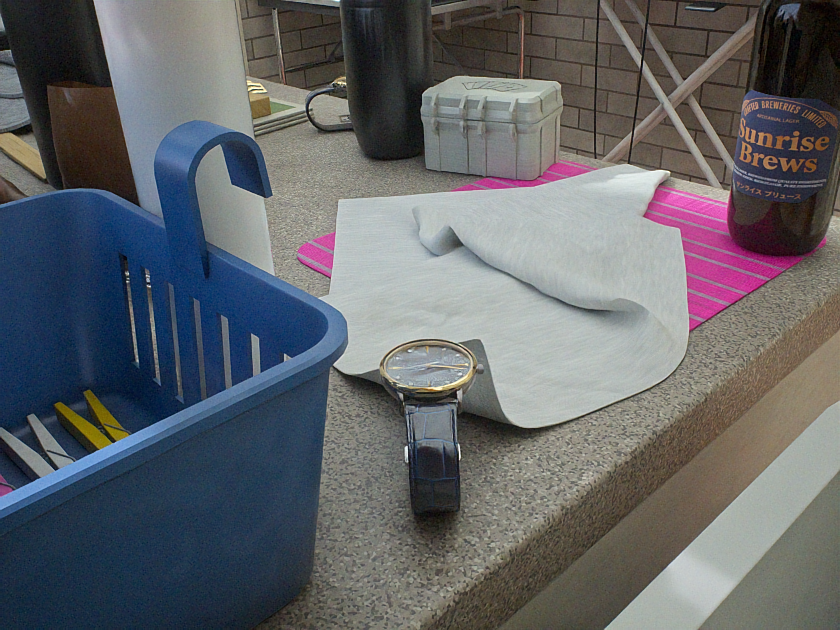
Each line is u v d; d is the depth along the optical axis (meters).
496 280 0.460
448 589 0.276
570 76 2.803
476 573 0.282
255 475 0.229
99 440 0.335
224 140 0.277
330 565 0.287
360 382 0.390
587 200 0.577
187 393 0.331
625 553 0.370
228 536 0.232
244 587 0.248
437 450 0.284
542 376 0.383
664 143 2.630
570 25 2.727
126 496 0.199
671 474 0.372
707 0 2.356
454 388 0.303
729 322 0.424
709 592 0.307
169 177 0.281
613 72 2.672
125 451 0.188
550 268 0.450
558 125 0.644
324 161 0.694
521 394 0.373
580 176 0.624
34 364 0.359
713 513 0.438
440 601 0.272
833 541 0.396
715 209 0.558
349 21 0.634
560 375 0.383
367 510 0.311
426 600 0.272
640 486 0.352
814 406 0.505
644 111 2.641
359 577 0.282
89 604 0.206
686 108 2.528
